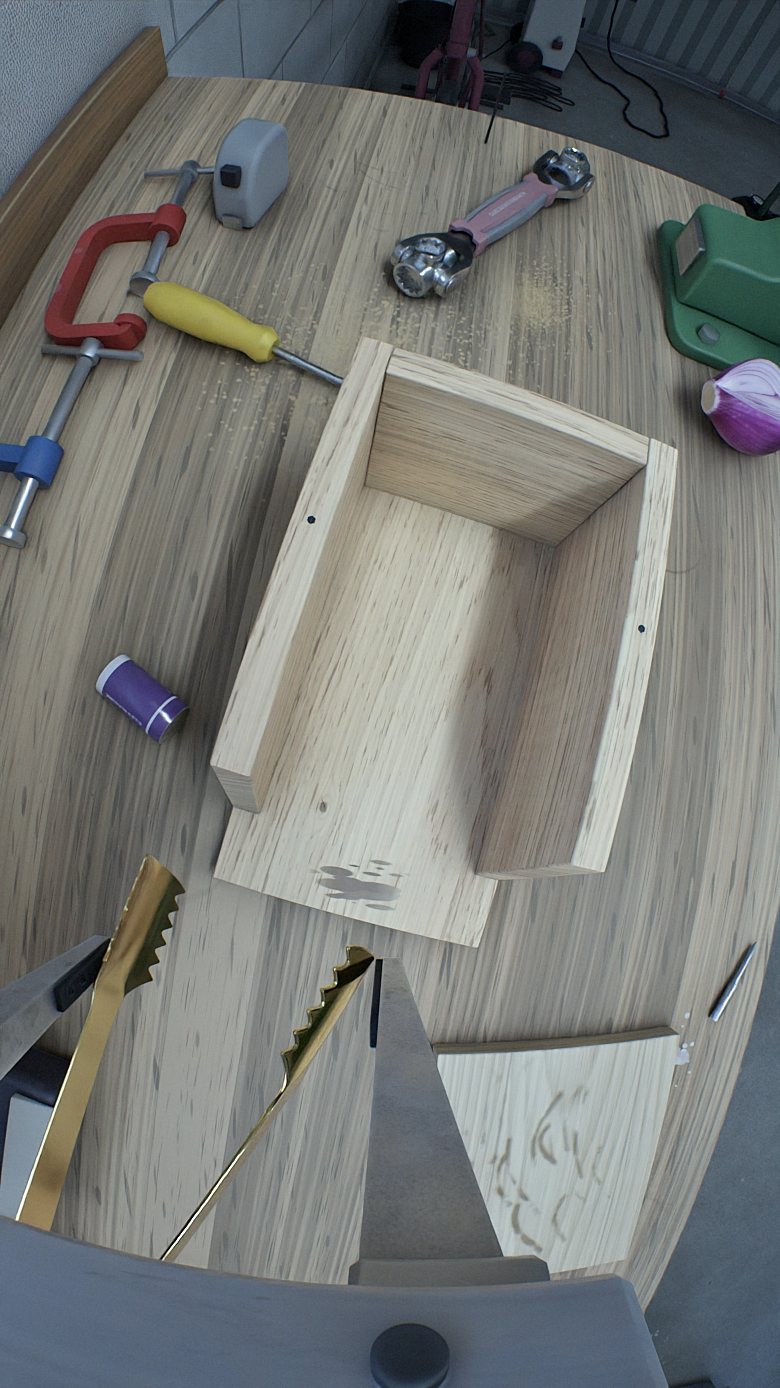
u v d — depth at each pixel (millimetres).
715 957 320
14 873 297
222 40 501
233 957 301
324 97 413
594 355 380
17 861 298
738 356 379
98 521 332
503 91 1173
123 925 145
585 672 241
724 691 348
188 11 401
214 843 310
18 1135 229
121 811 308
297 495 344
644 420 375
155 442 343
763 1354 982
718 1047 311
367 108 414
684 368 387
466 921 299
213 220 376
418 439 268
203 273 366
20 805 303
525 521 315
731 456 378
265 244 375
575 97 1681
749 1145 1125
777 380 335
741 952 322
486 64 1677
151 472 339
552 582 323
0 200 302
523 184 374
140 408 346
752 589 361
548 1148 280
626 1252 268
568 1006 310
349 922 309
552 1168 278
